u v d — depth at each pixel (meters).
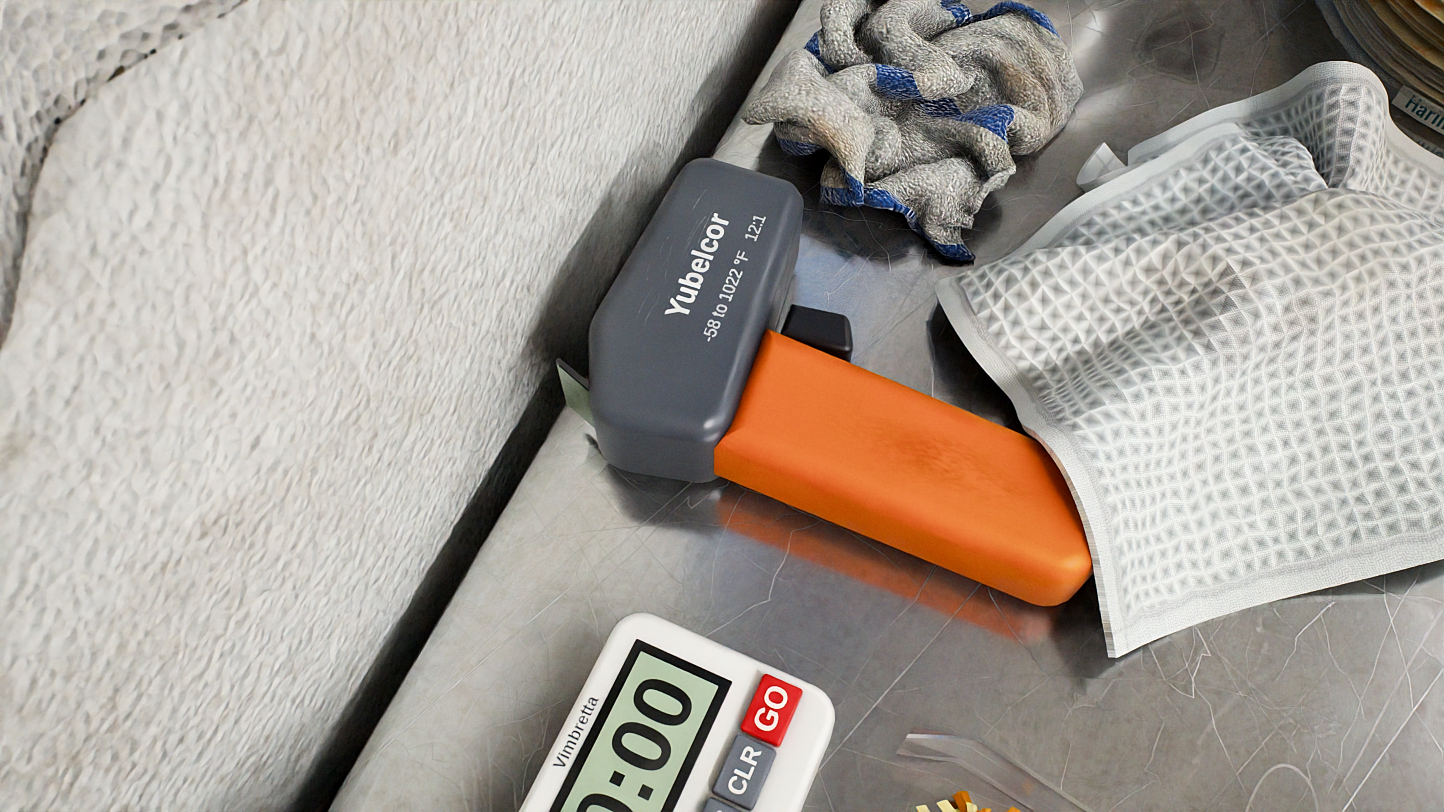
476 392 0.379
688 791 0.313
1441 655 0.346
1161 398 0.342
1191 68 0.453
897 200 0.405
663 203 0.376
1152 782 0.331
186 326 0.238
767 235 0.369
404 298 0.315
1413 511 0.345
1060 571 0.327
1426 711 0.338
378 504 0.345
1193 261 0.349
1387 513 0.348
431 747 0.340
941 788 0.331
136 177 0.211
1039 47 0.439
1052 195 0.426
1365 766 0.332
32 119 0.135
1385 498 0.349
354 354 0.302
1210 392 0.348
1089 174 0.416
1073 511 0.332
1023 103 0.433
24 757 0.240
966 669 0.347
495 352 0.381
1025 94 0.433
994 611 0.355
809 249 0.418
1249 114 0.433
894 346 0.398
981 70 0.444
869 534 0.354
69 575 0.233
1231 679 0.344
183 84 0.213
